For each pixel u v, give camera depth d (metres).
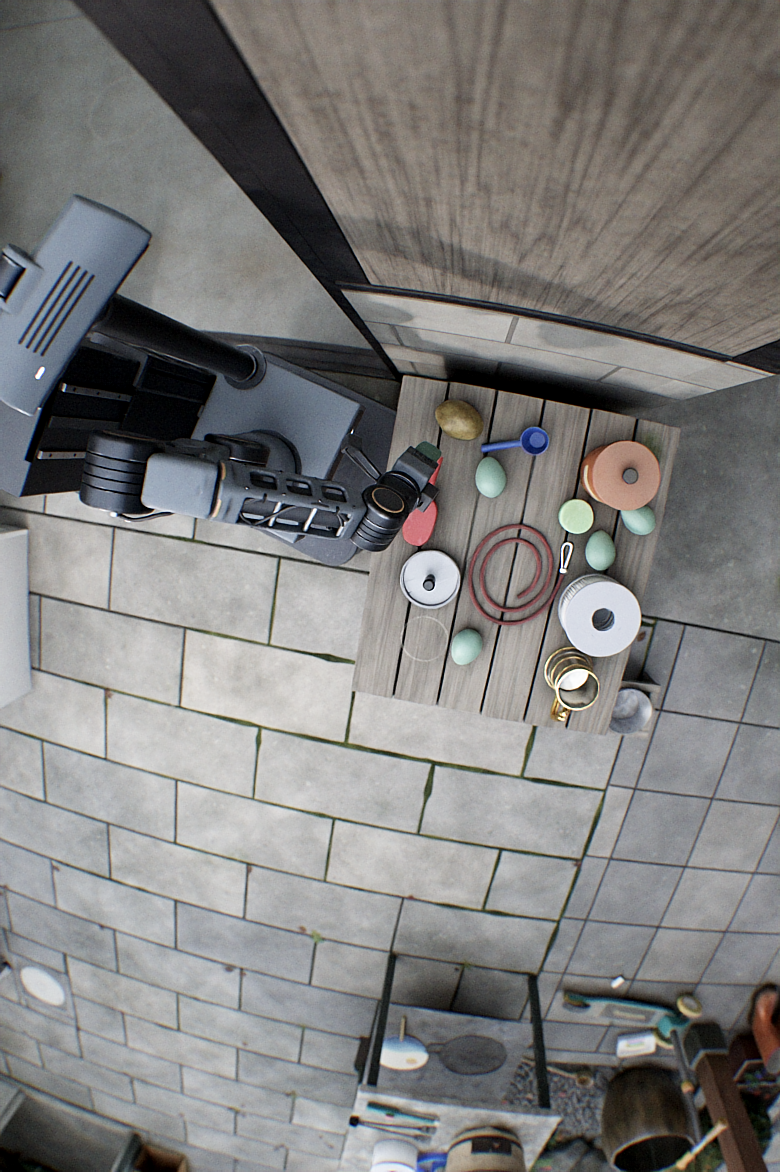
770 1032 2.004
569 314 0.746
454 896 2.152
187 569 1.983
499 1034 2.012
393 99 0.313
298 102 0.326
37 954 2.472
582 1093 2.361
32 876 2.353
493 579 1.260
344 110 0.333
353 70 0.284
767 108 0.237
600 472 1.054
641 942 2.135
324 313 1.778
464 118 0.324
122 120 1.681
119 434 0.674
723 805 1.988
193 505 0.705
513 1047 2.023
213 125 0.367
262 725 2.074
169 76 0.299
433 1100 1.571
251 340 1.812
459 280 0.691
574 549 1.233
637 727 1.784
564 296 0.672
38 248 0.471
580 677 1.278
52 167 1.731
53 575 2.037
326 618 1.974
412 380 1.193
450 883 2.141
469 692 1.314
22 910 2.412
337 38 0.254
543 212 0.449
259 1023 2.405
